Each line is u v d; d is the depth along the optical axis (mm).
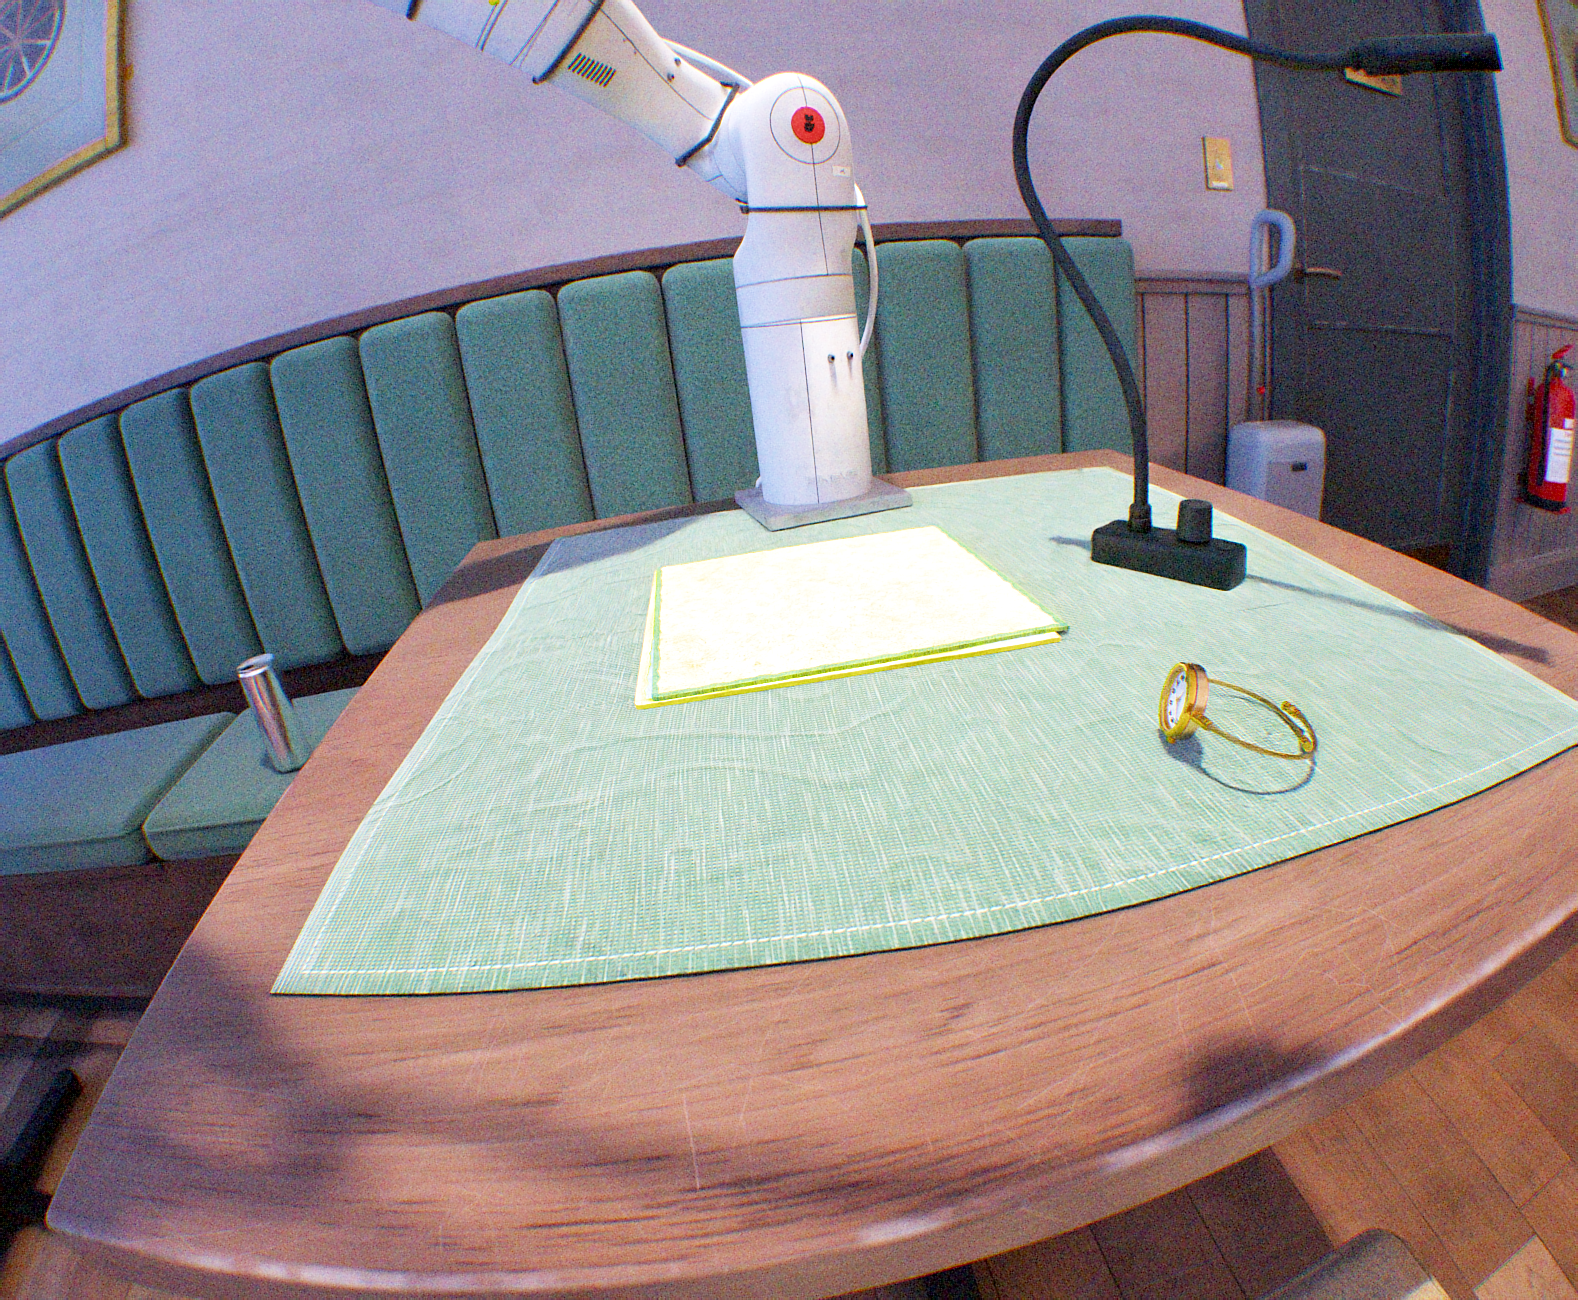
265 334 1135
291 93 973
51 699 1108
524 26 388
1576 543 1836
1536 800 181
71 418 978
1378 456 1666
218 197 1017
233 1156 135
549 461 1123
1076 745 263
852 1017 172
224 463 1029
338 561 1124
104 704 1139
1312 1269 269
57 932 920
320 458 1058
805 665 343
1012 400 1191
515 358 1056
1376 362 1561
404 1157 141
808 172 490
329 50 956
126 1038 987
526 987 189
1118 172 1241
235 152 992
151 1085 152
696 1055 166
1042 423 1213
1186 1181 135
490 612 491
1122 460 689
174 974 194
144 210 988
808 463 575
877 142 1177
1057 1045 155
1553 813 173
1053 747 264
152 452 995
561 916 215
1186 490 569
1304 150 1328
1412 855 179
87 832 821
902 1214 124
